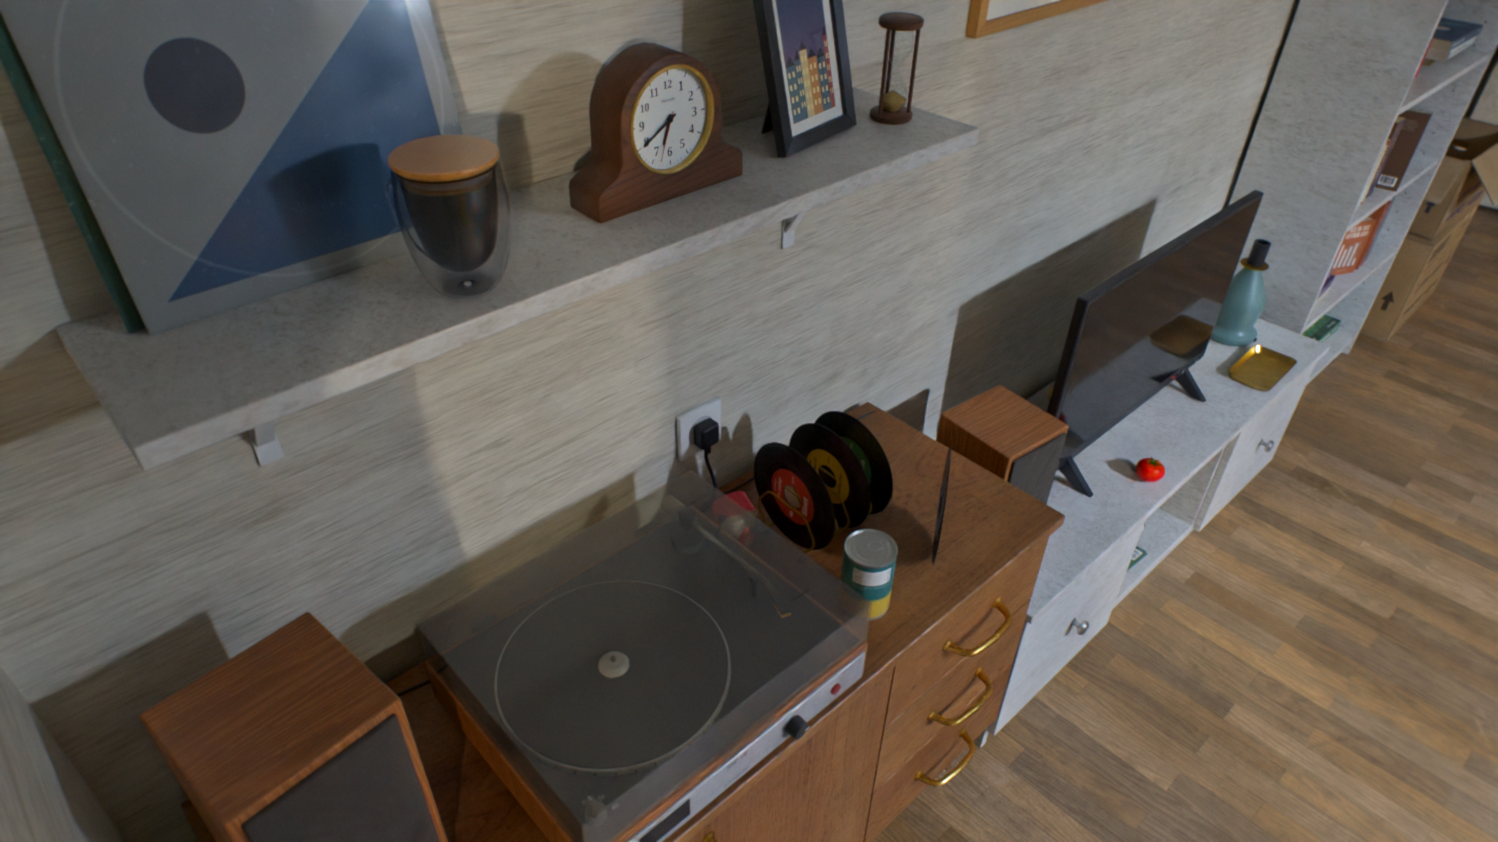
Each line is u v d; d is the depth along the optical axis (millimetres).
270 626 1066
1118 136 1980
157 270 758
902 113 1210
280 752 811
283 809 790
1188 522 2446
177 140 742
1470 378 3166
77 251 767
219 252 785
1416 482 2720
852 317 1597
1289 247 2535
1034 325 2123
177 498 921
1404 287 3223
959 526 1461
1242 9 2118
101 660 944
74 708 947
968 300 1854
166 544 935
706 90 970
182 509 930
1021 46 1575
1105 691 2112
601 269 875
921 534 1446
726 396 1456
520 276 861
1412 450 2842
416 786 917
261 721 835
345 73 811
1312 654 2206
